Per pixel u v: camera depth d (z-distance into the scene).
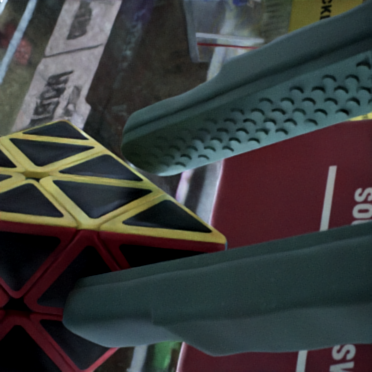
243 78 0.163
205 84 0.174
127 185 0.194
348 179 0.301
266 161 0.328
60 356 0.197
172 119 0.178
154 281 0.148
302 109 0.159
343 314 0.115
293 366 0.270
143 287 0.150
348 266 0.114
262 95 0.159
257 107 0.163
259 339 0.135
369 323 0.116
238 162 0.335
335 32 0.147
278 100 0.159
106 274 0.164
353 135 0.311
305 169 0.315
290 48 0.155
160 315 0.142
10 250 0.171
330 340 0.128
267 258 0.128
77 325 0.166
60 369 0.200
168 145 0.185
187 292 0.140
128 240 0.168
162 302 0.143
